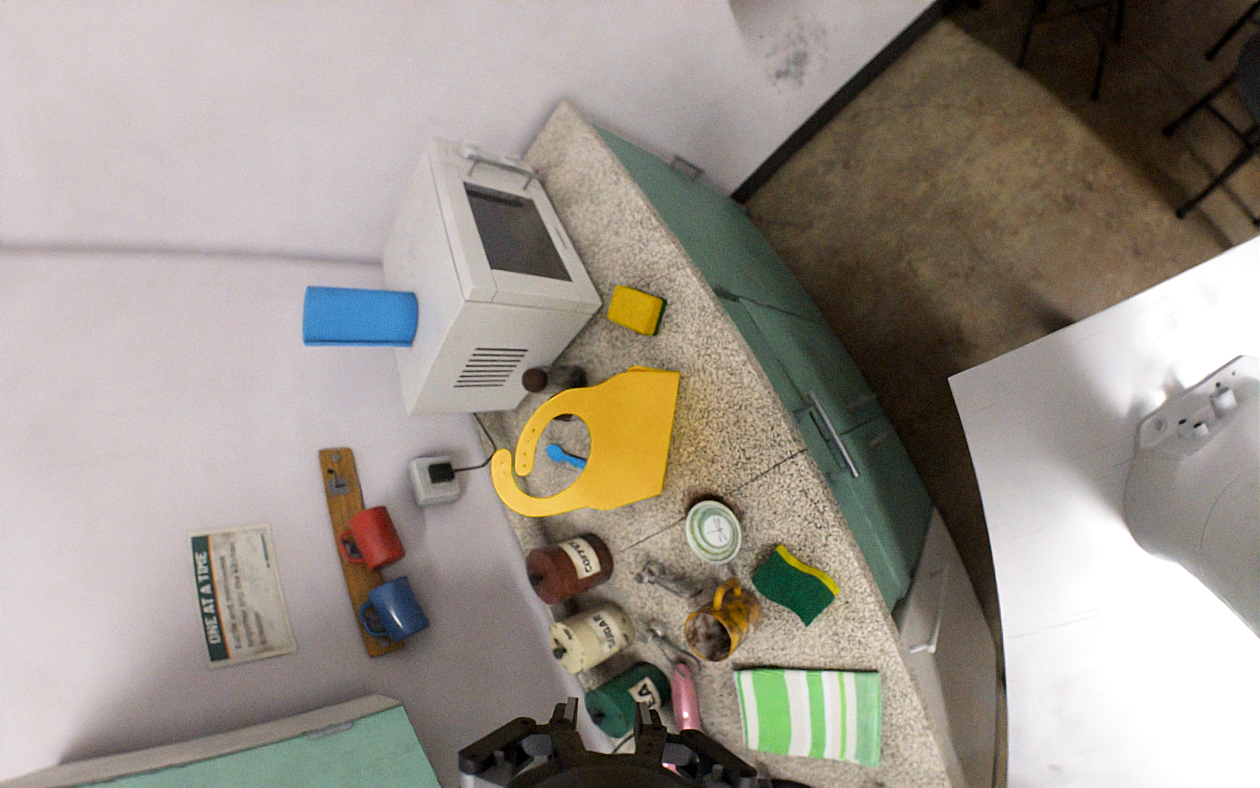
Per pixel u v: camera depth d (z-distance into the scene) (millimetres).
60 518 278
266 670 426
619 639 710
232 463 557
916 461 1136
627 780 102
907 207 1103
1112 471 244
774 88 1046
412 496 785
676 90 960
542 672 735
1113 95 551
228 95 454
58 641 204
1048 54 659
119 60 261
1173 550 154
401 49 587
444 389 751
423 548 740
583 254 803
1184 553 138
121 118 332
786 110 1145
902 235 1128
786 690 516
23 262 306
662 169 1039
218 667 374
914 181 1073
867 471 740
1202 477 135
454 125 805
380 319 659
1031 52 696
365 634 568
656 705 645
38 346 315
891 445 990
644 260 699
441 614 687
